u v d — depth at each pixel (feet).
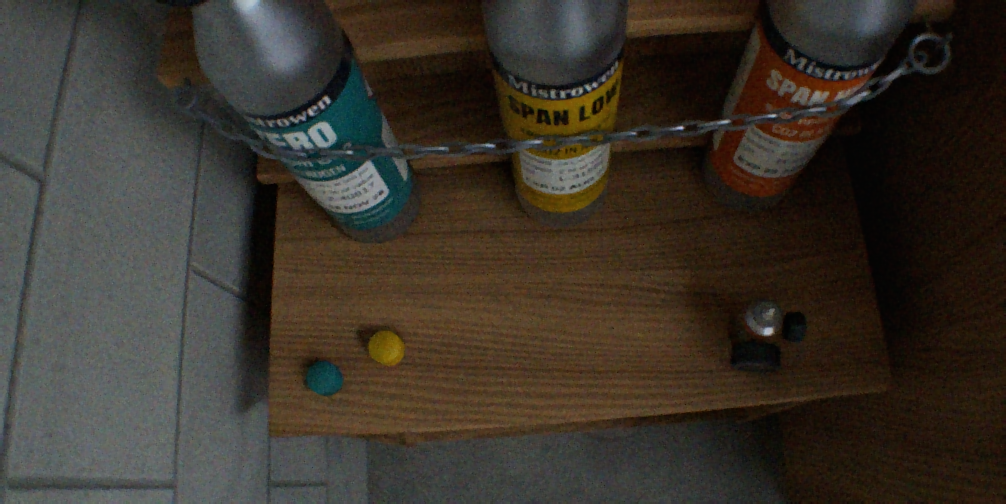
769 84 1.523
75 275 1.516
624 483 3.662
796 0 1.278
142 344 1.771
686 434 3.719
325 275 2.197
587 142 1.568
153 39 1.919
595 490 3.661
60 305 1.454
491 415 2.025
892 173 2.219
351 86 1.508
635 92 2.094
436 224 2.225
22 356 1.319
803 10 1.274
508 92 1.483
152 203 1.878
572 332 2.086
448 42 1.516
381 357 2.035
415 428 2.028
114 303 1.662
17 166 1.346
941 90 1.864
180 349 1.967
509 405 2.030
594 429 3.486
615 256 2.151
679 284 2.109
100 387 1.570
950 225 1.886
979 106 1.688
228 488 2.164
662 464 3.679
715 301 2.084
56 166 1.472
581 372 2.046
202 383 2.077
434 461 3.768
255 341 2.503
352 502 3.447
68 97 1.525
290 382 2.095
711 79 2.092
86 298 1.550
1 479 1.222
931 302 2.024
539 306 2.118
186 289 2.035
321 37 1.328
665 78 2.103
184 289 2.023
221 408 2.184
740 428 3.707
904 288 2.196
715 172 2.054
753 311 1.836
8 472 1.243
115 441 1.604
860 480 2.618
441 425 2.025
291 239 2.245
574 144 1.590
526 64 1.323
